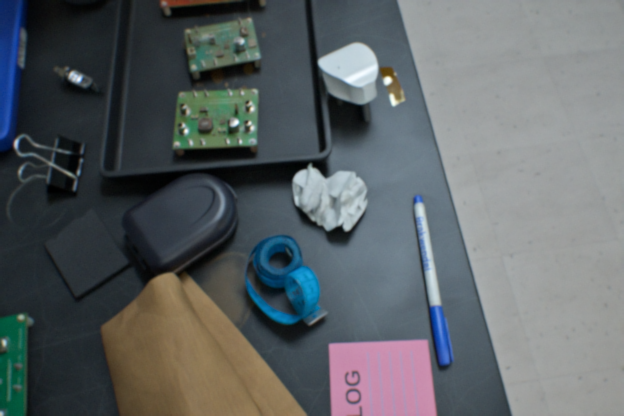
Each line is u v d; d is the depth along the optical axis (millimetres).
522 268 1427
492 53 1753
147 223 466
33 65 592
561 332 1350
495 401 426
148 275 480
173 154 532
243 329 457
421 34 1797
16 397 424
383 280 472
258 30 601
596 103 1654
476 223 1488
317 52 556
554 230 1472
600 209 1496
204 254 476
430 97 1681
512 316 1371
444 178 516
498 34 1788
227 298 468
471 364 439
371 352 443
